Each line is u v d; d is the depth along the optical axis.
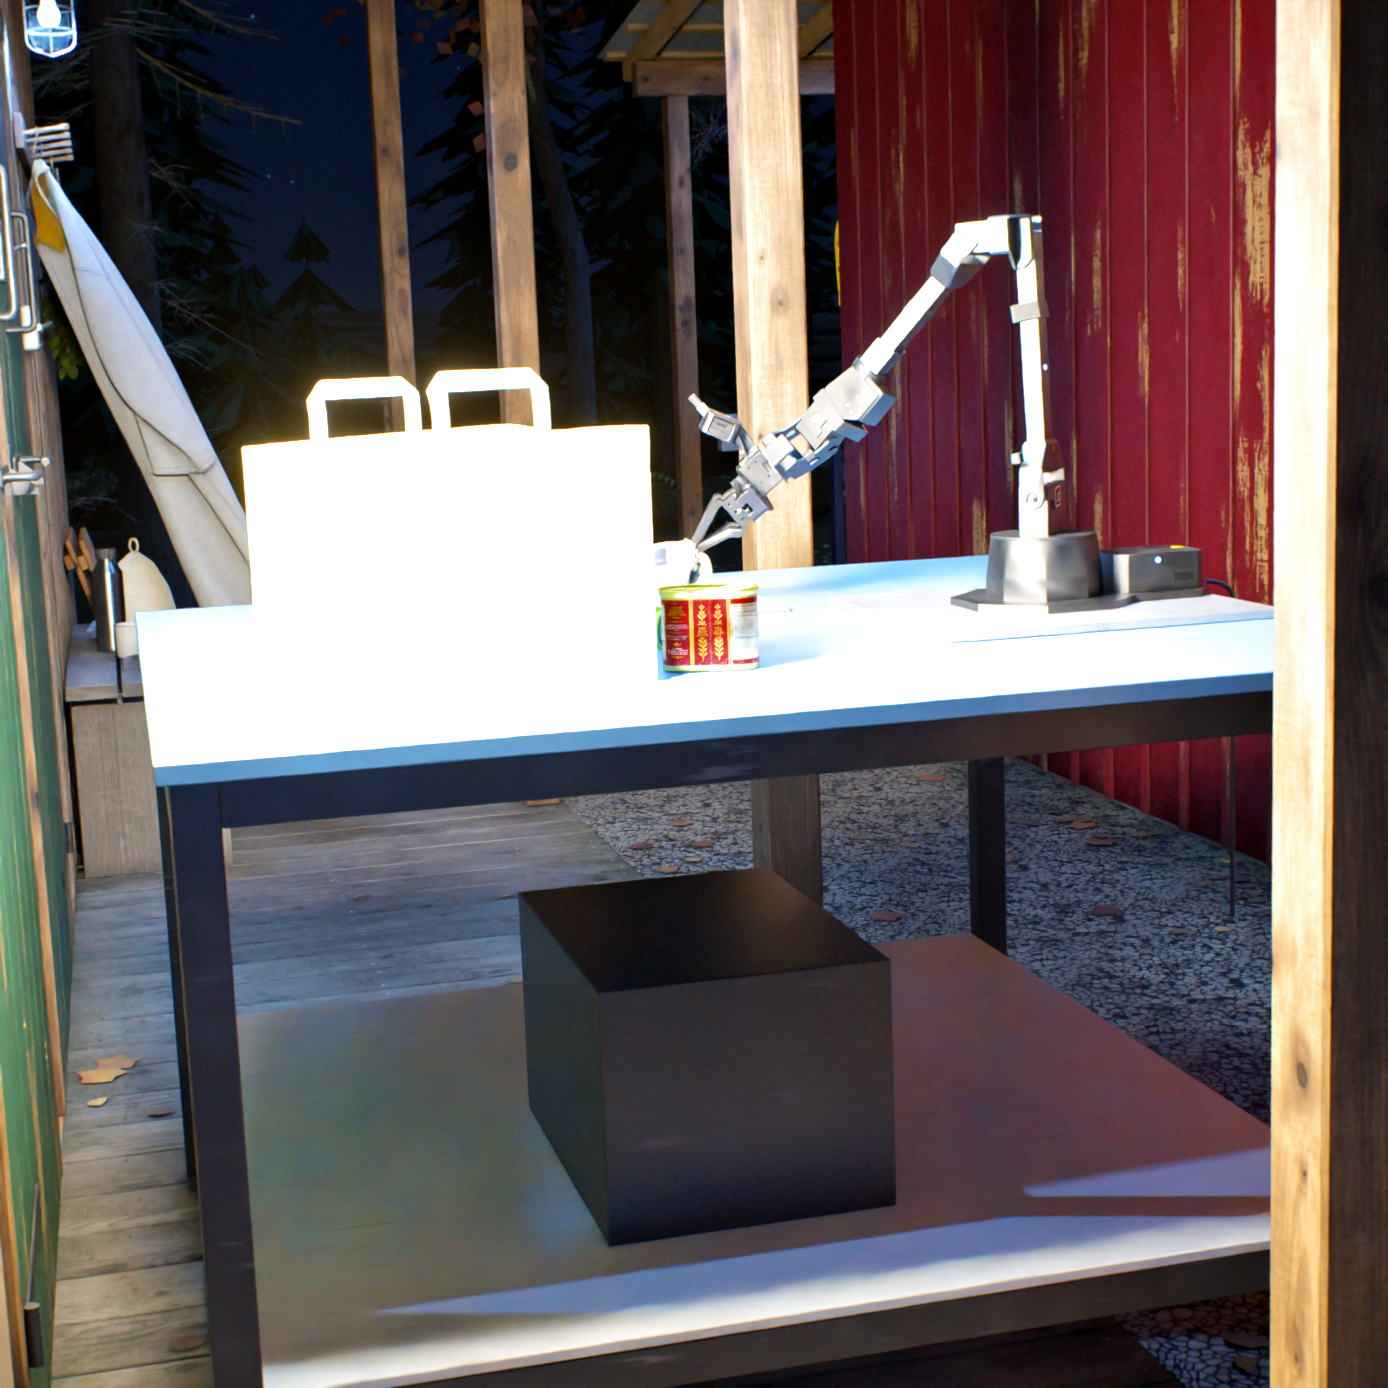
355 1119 2.577
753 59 3.182
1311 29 1.708
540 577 2.046
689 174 8.874
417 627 1.959
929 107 6.043
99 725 4.817
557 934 2.356
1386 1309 1.862
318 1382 1.916
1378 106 1.696
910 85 6.168
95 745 4.821
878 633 2.401
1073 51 5.143
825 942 2.282
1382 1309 1.861
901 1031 2.822
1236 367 4.519
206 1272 1.868
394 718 1.937
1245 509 4.529
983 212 5.736
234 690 2.172
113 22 9.172
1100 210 5.051
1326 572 1.749
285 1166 2.435
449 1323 2.023
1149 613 2.400
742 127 3.202
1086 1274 2.090
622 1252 2.166
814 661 2.210
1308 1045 1.833
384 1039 2.875
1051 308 5.373
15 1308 2.027
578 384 10.858
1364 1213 1.842
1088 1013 2.865
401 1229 2.246
